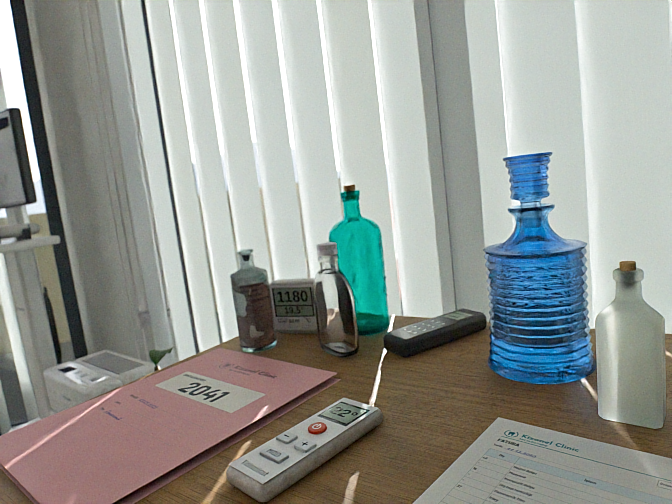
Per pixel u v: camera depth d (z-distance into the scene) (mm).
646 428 389
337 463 397
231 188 1254
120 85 1459
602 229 763
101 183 1828
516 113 811
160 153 1385
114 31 1428
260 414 487
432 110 884
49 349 1559
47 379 1298
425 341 624
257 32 1105
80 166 1901
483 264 885
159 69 1342
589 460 357
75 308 2120
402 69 911
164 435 464
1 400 1903
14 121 1343
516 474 353
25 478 410
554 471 350
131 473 402
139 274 1780
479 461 375
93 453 443
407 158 940
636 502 306
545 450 378
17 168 1364
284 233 1166
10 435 499
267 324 712
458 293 933
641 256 732
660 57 670
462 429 426
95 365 1302
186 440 449
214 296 4263
